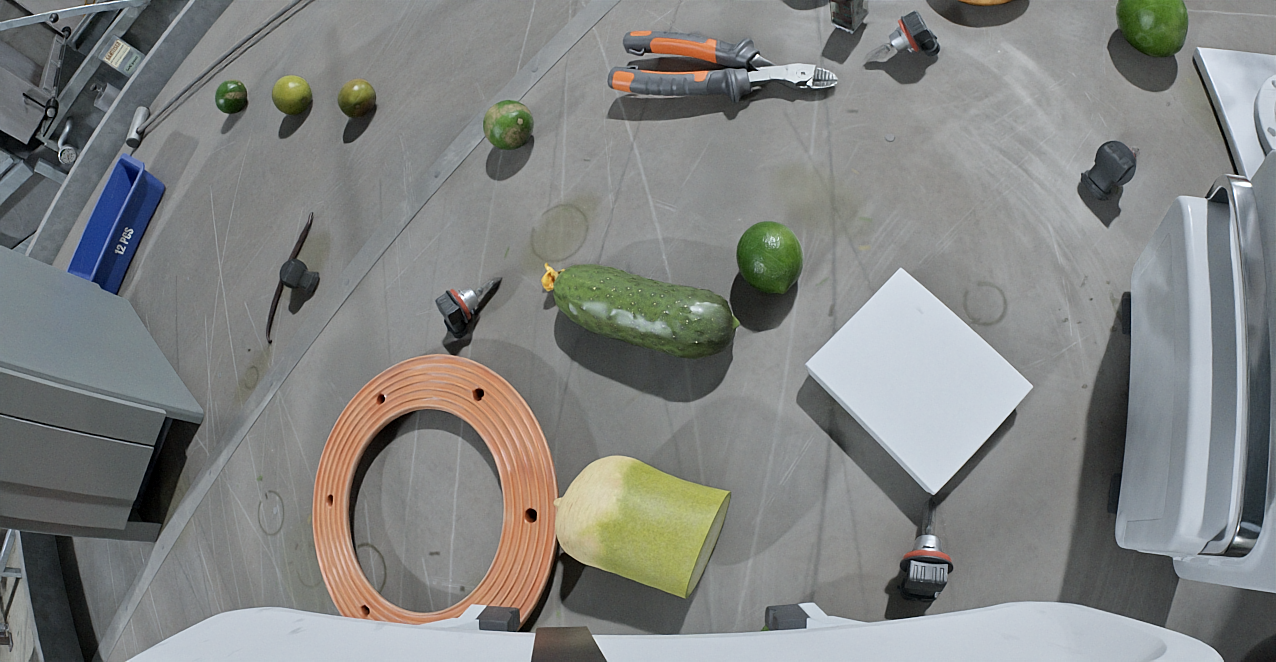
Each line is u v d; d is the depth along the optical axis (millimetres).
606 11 546
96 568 652
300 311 589
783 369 390
